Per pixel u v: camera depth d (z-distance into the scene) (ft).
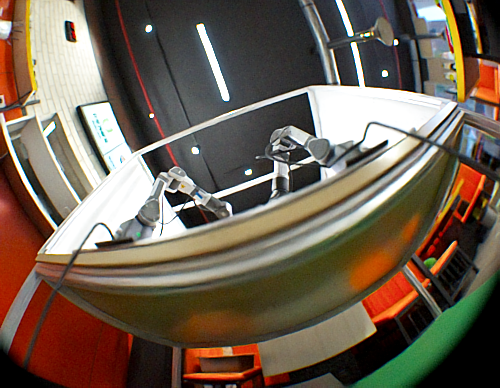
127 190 3.122
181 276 0.541
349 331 1.418
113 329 1.823
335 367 1.087
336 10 6.073
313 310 1.299
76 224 1.544
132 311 0.937
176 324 1.074
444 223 2.035
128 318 1.069
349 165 0.773
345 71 7.465
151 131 7.826
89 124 3.907
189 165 8.644
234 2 5.926
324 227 0.555
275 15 6.272
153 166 7.911
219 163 8.753
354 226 0.491
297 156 9.038
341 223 0.507
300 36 6.719
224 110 7.822
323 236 0.499
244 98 7.698
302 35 6.699
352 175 0.654
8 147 1.043
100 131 4.380
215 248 0.604
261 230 0.610
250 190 9.523
